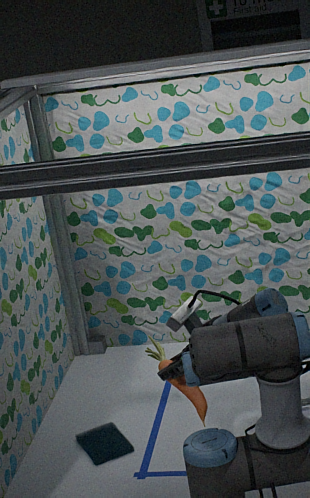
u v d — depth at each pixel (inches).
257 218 84.05
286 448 54.62
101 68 74.95
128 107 82.08
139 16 100.81
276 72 78.80
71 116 83.25
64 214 86.42
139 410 78.49
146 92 81.30
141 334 90.54
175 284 87.89
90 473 70.35
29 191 47.34
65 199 86.42
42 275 83.07
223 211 84.33
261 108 80.18
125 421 77.08
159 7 100.05
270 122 80.51
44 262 83.97
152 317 89.63
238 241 85.20
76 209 86.62
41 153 83.79
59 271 87.64
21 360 75.68
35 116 82.54
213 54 72.75
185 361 59.63
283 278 85.86
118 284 88.88
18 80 76.14
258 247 85.10
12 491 69.65
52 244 86.68
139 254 87.32
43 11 102.55
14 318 74.93
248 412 75.36
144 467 69.96
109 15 101.37
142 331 90.39
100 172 46.70
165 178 45.88
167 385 81.99
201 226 85.23
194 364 51.79
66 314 89.29
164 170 46.10
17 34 104.09
